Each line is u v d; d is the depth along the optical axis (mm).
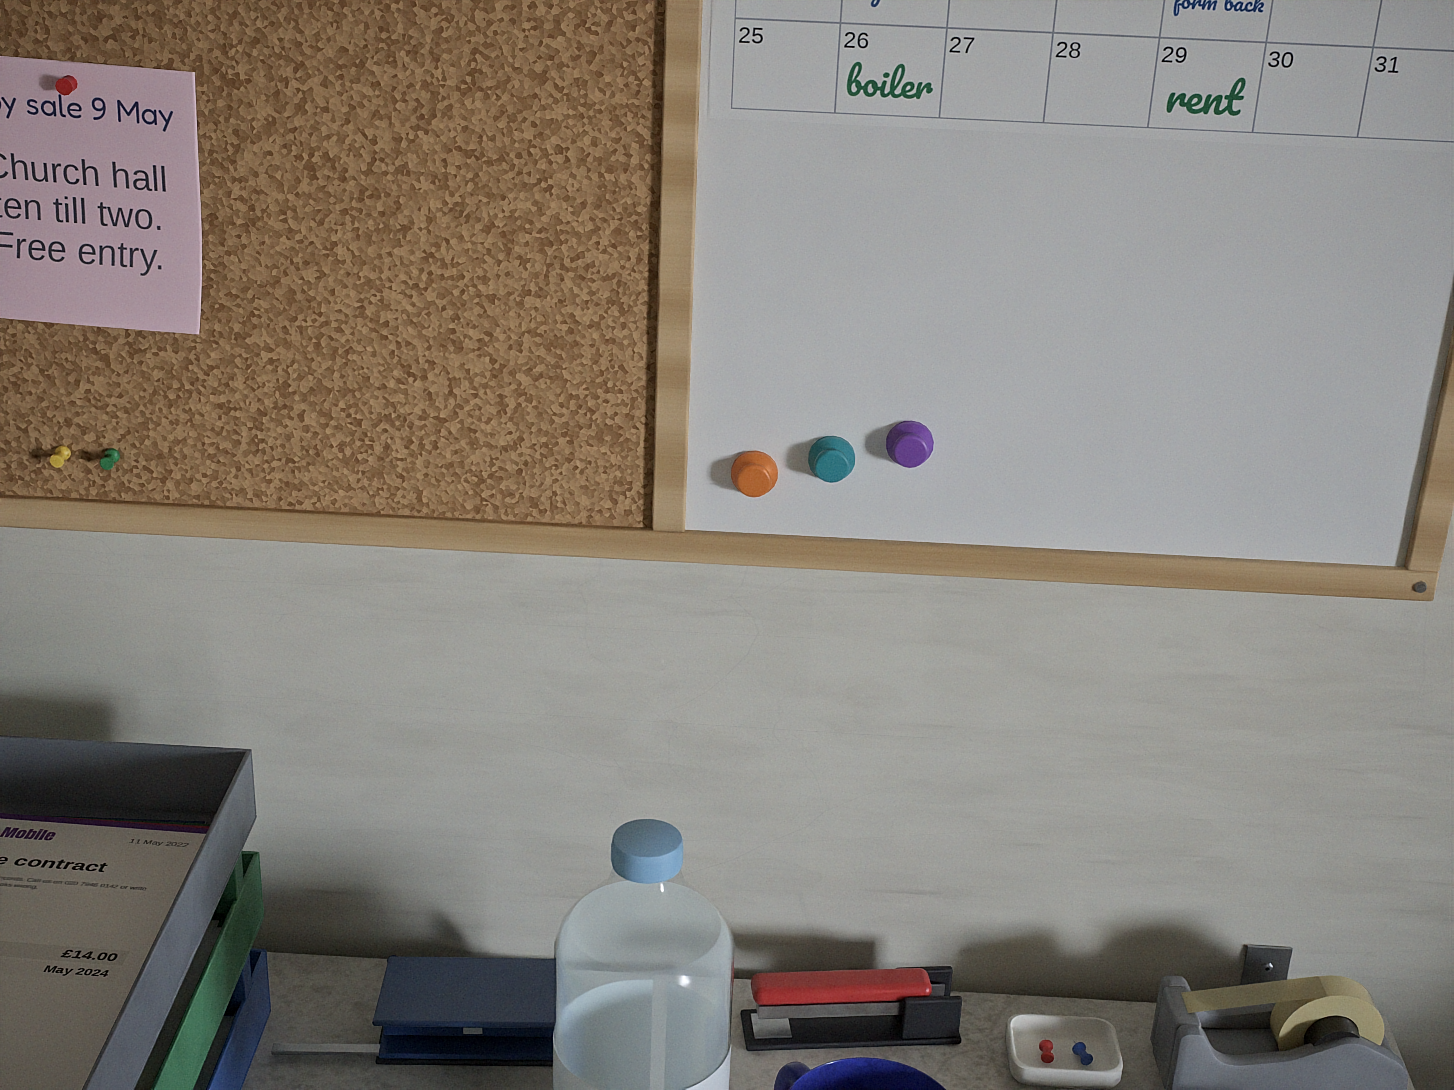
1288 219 1110
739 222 1125
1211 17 1065
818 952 1355
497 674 1273
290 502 1212
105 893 1147
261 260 1147
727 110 1098
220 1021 1173
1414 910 1319
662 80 1092
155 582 1256
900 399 1166
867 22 1074
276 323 1163
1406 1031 1362
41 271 1147
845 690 1267
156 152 1121
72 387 1186
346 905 1356
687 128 1097
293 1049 1256
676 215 1118
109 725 1302
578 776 1303
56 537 1245
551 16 1080
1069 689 1260
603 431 1183
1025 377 1157
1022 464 1180
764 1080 1257
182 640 1273
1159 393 1157
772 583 1237
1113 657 1248
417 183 1123
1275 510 1186
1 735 1216
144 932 1115
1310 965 1342
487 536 1209
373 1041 1276
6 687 1293
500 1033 1265
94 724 1303
